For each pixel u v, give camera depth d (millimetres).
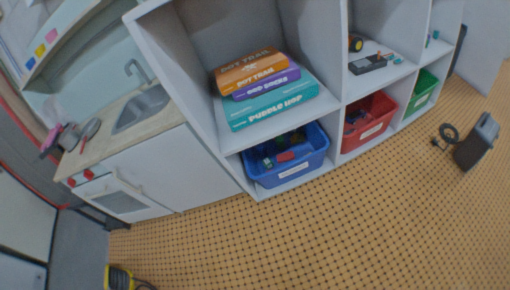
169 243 638
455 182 464
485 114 386
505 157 349
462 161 467
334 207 616
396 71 499
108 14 440
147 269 539
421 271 308
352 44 606
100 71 544
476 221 297
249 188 617
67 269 446
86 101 584
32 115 462
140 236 674
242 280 489
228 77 480
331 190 669
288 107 501
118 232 696
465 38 665
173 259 578
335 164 709
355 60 559
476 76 668
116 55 538
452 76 849
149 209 629
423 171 572
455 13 426
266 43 709
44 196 690
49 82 424
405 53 527
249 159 729
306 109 491
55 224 738
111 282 377
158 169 490
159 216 688
